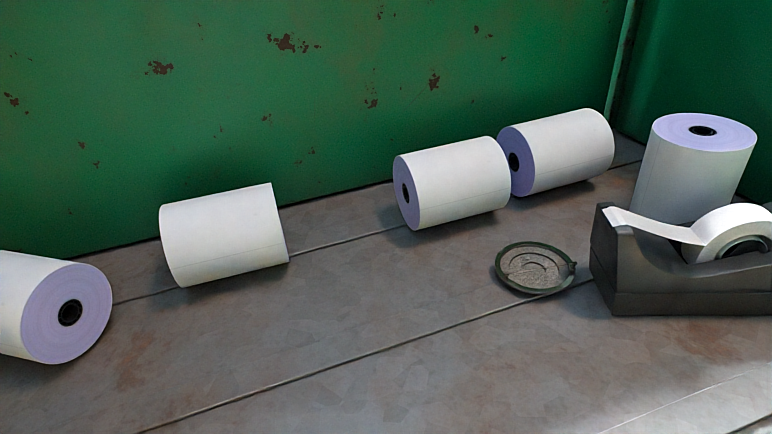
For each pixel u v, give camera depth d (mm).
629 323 314
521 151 409
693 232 312
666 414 259
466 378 288
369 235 410
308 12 369
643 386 276
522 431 259
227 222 338
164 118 374
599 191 441
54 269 296
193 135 388
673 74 446
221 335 330
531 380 284
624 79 506
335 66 398
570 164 407
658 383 277
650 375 282
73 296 309
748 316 312
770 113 376
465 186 375
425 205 370
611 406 268
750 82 384
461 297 339
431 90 440
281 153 422
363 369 299
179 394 290
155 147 383
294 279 372
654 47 458
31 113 342
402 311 336
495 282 353
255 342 323
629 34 478
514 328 317
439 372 293
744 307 307
